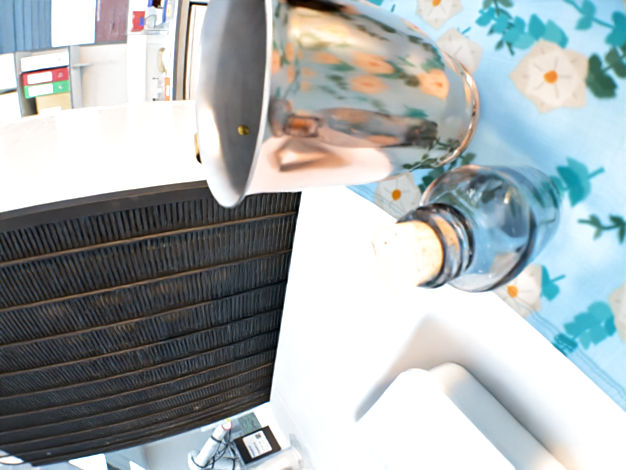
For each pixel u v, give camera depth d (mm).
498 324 128
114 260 239
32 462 292
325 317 286
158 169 273
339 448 226
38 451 289
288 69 55
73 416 306
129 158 289
